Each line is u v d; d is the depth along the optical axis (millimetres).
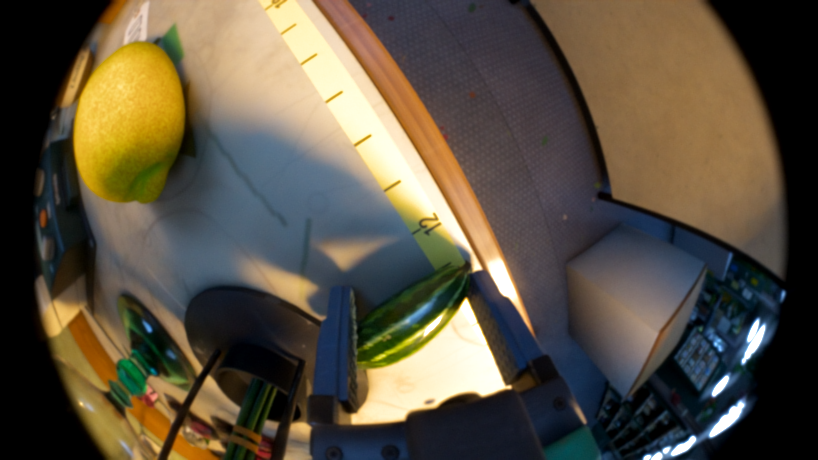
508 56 840
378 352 97
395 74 90
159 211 91
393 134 100
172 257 102
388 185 107
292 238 110
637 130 610
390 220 113
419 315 99
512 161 1014
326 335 80
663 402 838
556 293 1324
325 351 74
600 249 1169
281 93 86
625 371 784
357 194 107
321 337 80
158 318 114
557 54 839
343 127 96
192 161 87
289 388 112
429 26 767
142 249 95
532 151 1008
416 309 100
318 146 97
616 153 815
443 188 111
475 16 757
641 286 774
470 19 762
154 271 102
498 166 1015
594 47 542
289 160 97
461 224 118
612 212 1191
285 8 68
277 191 101
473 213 116
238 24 66
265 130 91
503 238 1138
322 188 104
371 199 108
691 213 469
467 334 143
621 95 586
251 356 112
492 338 90
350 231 112
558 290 1319
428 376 154
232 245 106
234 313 113
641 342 649
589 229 1202
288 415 88
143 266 99
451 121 929
